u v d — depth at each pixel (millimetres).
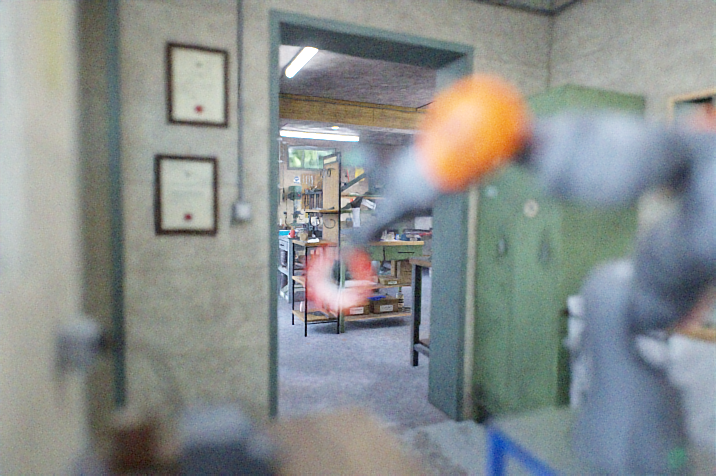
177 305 1966
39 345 636
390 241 4601
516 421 1172
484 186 2482
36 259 628
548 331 2076
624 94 2092
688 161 631
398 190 710
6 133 559
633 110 2123
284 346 3974
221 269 2028
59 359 725
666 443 930
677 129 625
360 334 4382
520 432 1114
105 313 1770
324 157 4677
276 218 2107
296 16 2079
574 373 1818
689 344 1416
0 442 487
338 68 4459
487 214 2462
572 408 1253
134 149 1859
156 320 1937
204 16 1928
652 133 613
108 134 1730
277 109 2074
